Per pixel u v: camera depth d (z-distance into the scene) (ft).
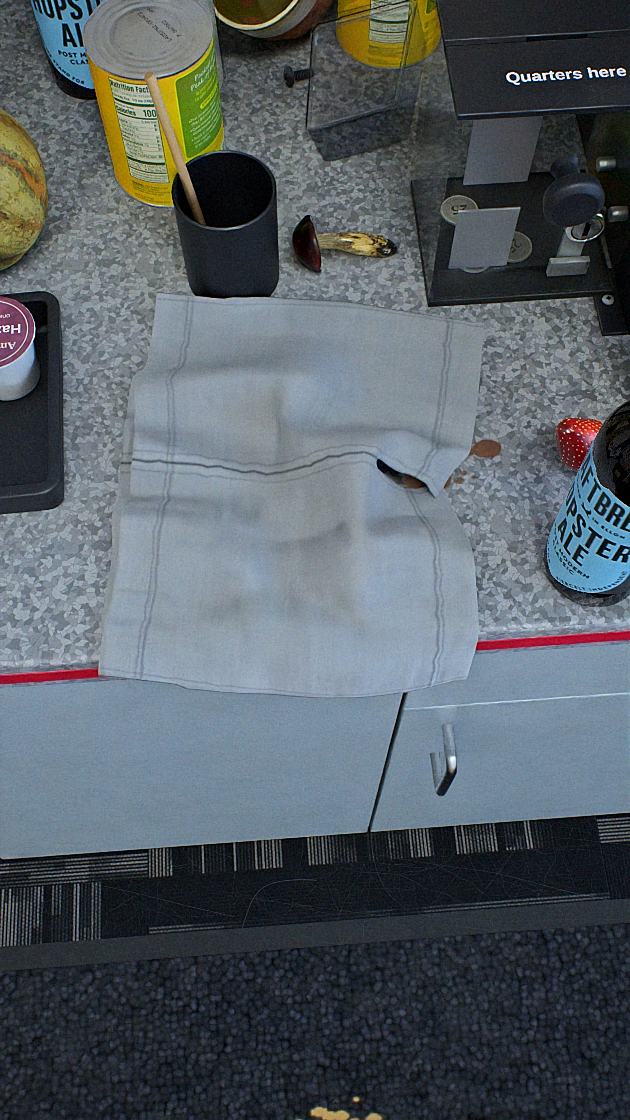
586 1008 4.277
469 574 1.845
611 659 2.312
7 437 1.983
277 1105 4.141
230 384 1.954
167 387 1.965
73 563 1.889
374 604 1.812
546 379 2.043
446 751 2.705
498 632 1.837
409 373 2.031
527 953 4.365
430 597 1.836
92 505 1.937
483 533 1.908
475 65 1.708
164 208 2.225
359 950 4.374
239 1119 4.122
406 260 2.164
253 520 1.908
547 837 4.573
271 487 1.941
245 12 2.386
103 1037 4.246
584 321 2.098
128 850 4.563
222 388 1.958
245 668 1.815
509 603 1.852
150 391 1.970
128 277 2.151
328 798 3.539
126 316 2.111
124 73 1.925
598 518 1.575
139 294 2.133
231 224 2.140
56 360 1.951
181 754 2.825
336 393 1.979
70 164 2.277
